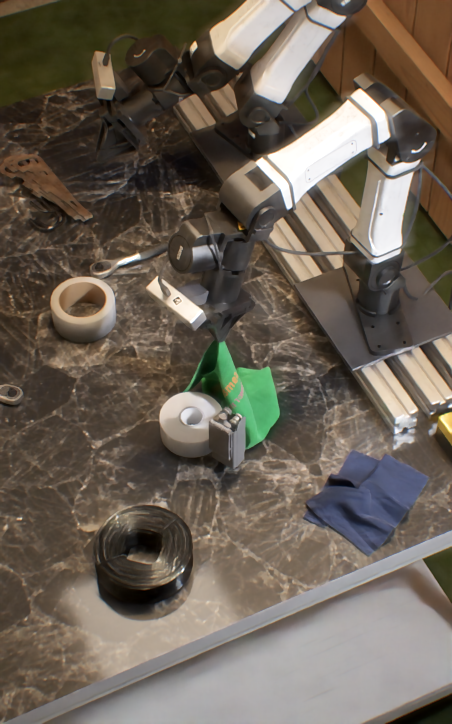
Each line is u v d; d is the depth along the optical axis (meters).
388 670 2.809
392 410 2.458
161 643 2.252
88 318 2.564
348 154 2.228
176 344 2.593
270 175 2.190
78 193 2.808
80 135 2.901
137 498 2.405
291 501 2.401
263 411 2.490
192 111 2.881
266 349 2.586
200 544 2.354
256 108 2.683
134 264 2.703
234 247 2.224
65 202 2.768
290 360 2.572
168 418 2.451
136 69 2.602
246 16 2.565
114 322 2.614
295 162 2.192
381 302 2.531
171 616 2.279
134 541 2.341
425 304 2.585
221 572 2.324
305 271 2.647
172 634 2.261
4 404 2.517
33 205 2.757
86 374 2.554
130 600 2.286
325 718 2.752
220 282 2.257
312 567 2.329
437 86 3.445
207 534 2.365
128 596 2.284
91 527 2.373
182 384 2.541
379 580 2.922
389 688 2.788
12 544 2.355
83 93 2.971
